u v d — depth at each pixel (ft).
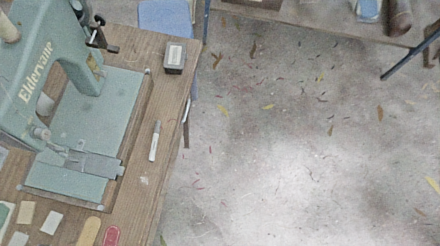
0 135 1.241
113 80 2.028
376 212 4.423
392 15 4.348
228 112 4.920
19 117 1.239
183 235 4.296
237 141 4.761
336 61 5.248
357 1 4.622
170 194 4.483
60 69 2.291
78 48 1.572
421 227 4.358
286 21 4.516
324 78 5.136
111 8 5.579
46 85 2.246
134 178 2.026
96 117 1.940
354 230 4.338
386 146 4.751
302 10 4.585
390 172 4.618
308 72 5.172
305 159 4.674
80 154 1.860
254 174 4.592
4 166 2.045
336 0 4.652
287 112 4.927
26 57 1.200
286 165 4.641
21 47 1.193
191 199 4.462
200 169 4.610
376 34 4.453
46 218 1.937
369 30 4.475
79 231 1.913
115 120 1.935
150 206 1.967
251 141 4.762
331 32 4.496
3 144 4.712
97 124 1.925
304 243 4.276
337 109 4.951
